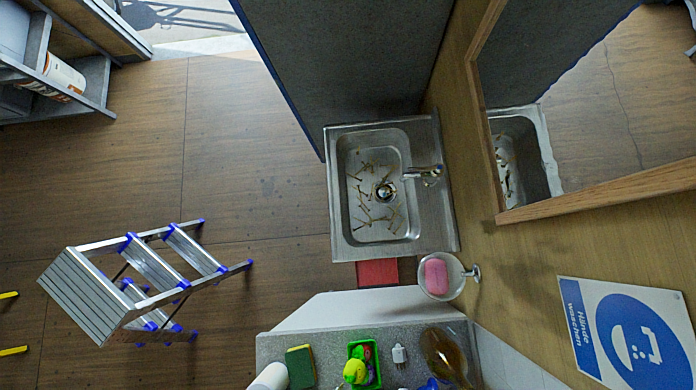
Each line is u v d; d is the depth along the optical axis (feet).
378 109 3.678
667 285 0.805
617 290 0.963
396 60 2.748
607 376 1.040
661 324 0.822
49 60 5.533
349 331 2.553
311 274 5.543
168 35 6.943
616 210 0.950
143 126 6.445
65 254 3.537
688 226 0.737
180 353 5.368
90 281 3.442
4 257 5.969
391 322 2.649
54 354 5.491
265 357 2.546
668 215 0.784
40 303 5.718
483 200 2.038
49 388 5.363
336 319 2.968
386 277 5.440
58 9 5.329
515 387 1.735
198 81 6.615
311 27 2.258
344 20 2.219
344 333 2.552
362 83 3.077
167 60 6.789
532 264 1.487
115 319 3.329
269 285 5.543
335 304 3.853
